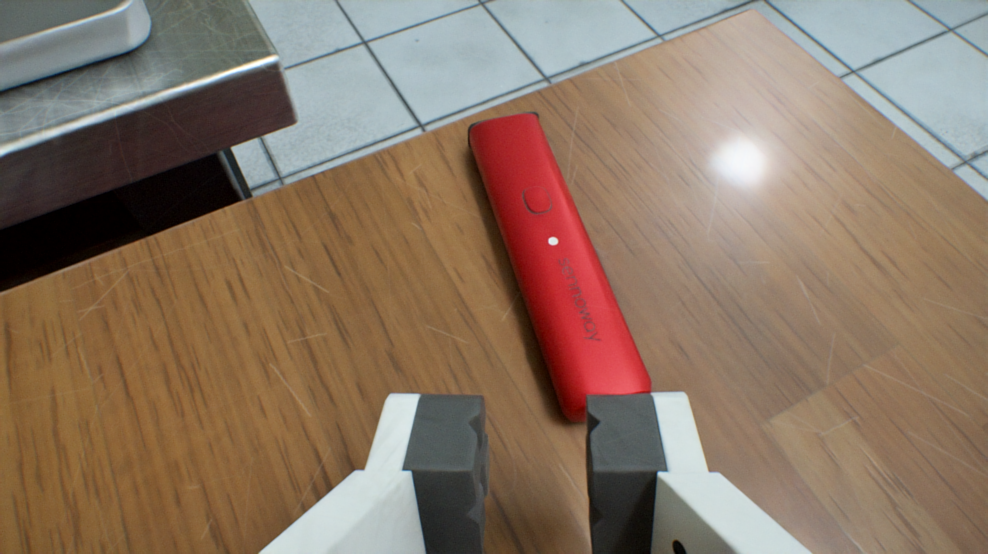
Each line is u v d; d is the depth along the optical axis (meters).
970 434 0.146
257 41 0.218
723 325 0.160
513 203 0.167
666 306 0.163
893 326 0.160
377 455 0.091
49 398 0.151
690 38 0.218
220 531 0.135
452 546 0.097
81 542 0.134
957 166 1.319
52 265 0.336
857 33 1.542
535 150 0.177
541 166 0.174
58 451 0.144
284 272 0.169
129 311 0.163
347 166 0.189
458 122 0.198
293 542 0.079
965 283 0.167
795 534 0.134
